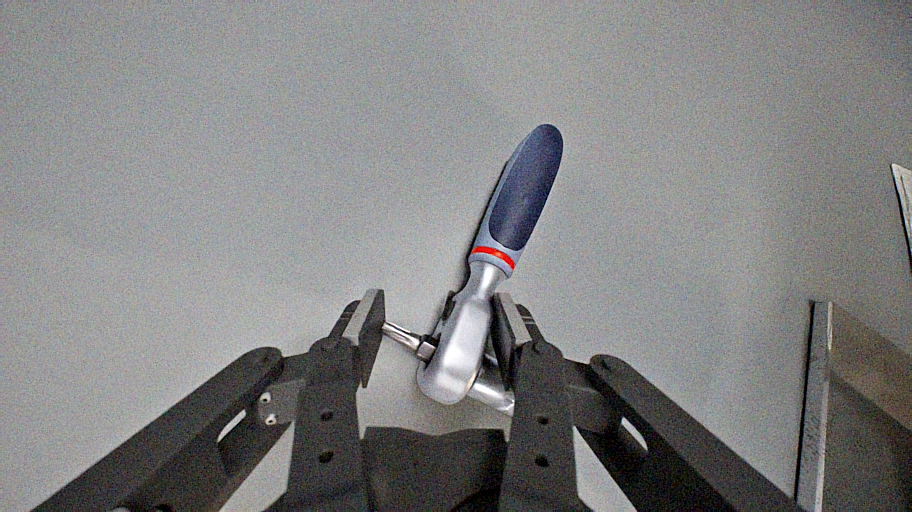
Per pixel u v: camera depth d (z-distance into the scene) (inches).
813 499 5.87
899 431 6.72
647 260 7.31
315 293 5.50
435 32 8.36
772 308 7.63
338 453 2.08
